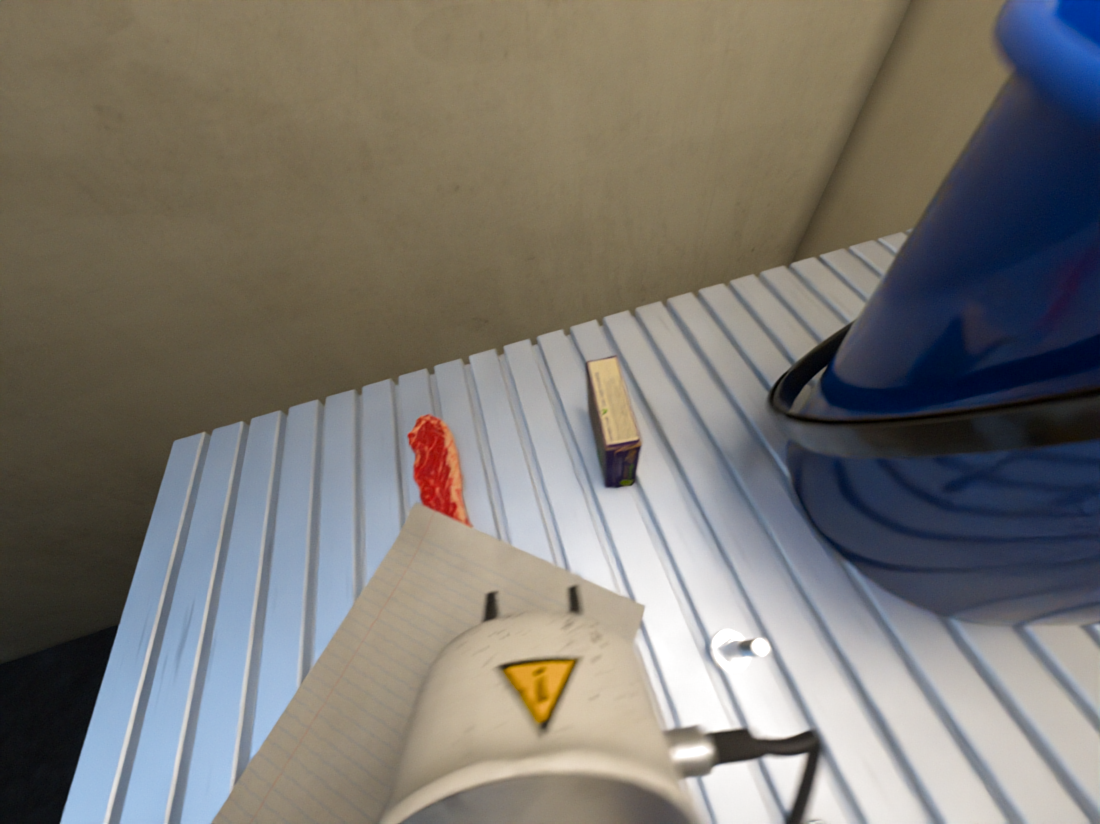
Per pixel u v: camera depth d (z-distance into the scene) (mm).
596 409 293
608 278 712
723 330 431
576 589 155
